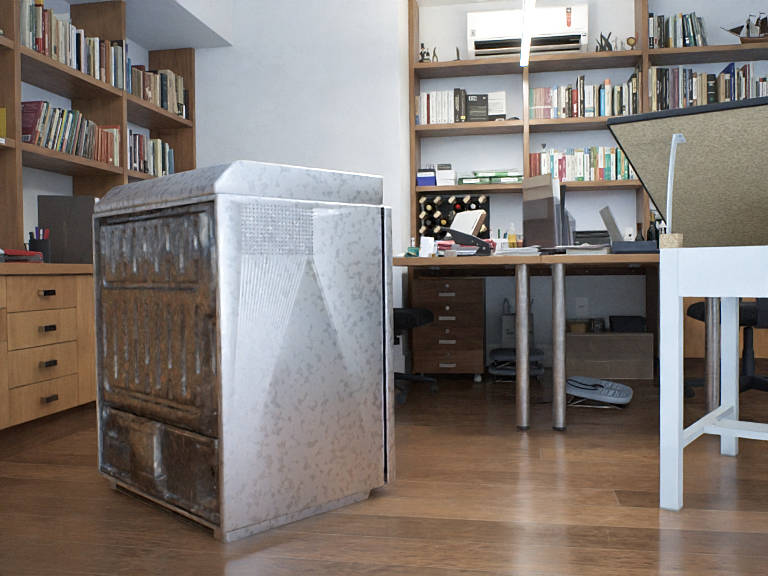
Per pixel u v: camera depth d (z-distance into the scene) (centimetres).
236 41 464.9
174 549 177.4
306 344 195.2
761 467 242.8
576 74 494.5
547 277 501.4
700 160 219.0
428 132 495.6
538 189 334.9
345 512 203.8
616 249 302.3
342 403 204.5
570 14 475.4
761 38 450.7
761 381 352.2
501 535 184.6
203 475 188.4
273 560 170.2
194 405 187.3
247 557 172.1
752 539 178.6
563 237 332.9
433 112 484.9
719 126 201.6
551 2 496.4
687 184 233.2
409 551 174.8
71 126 341.2
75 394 301.0
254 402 183.4
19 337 267.0
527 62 443.9
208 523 182.2
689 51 453.2
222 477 177.2
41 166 352.3
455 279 431.9
